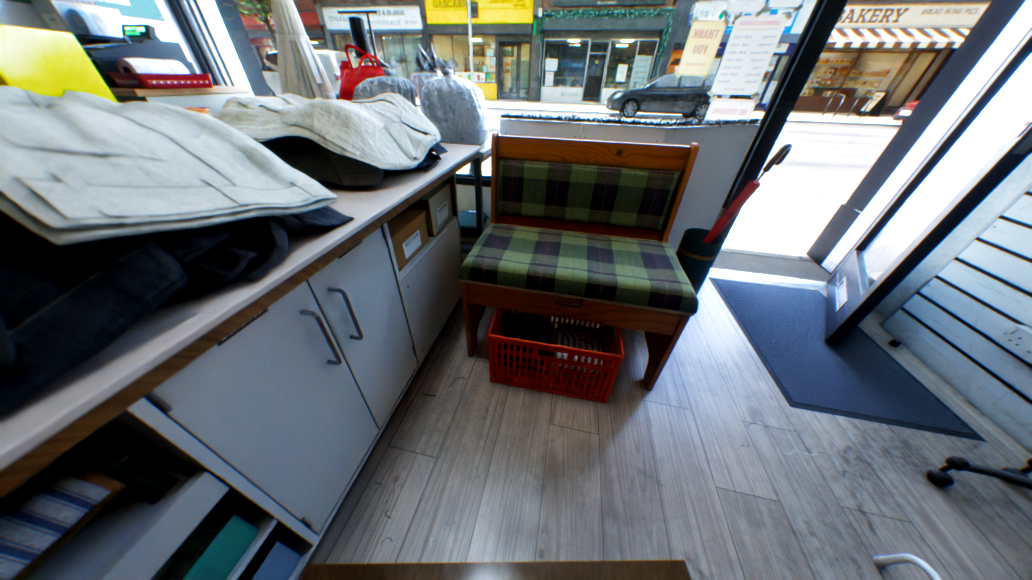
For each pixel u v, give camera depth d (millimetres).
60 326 262
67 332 263
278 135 650
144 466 472
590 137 1372
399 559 777
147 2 1669
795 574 769
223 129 469
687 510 879
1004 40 1322
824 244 2080
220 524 554
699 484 936
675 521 856
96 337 273
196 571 481
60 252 273
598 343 1227
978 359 1195
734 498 906
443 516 855
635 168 1189
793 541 824
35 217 250
